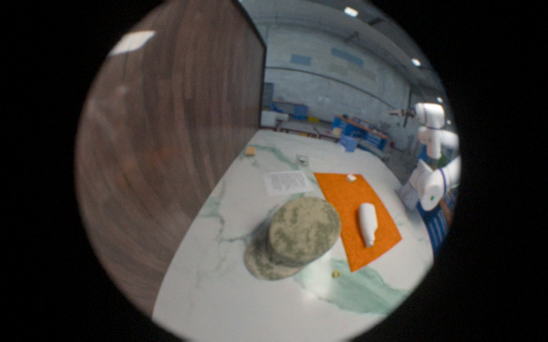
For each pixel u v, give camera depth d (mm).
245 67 473
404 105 4070
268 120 1714
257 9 1812
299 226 241
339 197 447
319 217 256
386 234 256
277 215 270
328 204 298
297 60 4996
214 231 299
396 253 167
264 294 165
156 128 154
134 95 80
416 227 205
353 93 5341
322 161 706
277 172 572
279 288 180
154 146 158
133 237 90
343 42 3451
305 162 675
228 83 378
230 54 307
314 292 161
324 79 5368
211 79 275
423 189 192
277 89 6267
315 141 1001
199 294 131
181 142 236
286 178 540
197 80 222
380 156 1378
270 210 389
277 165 624
